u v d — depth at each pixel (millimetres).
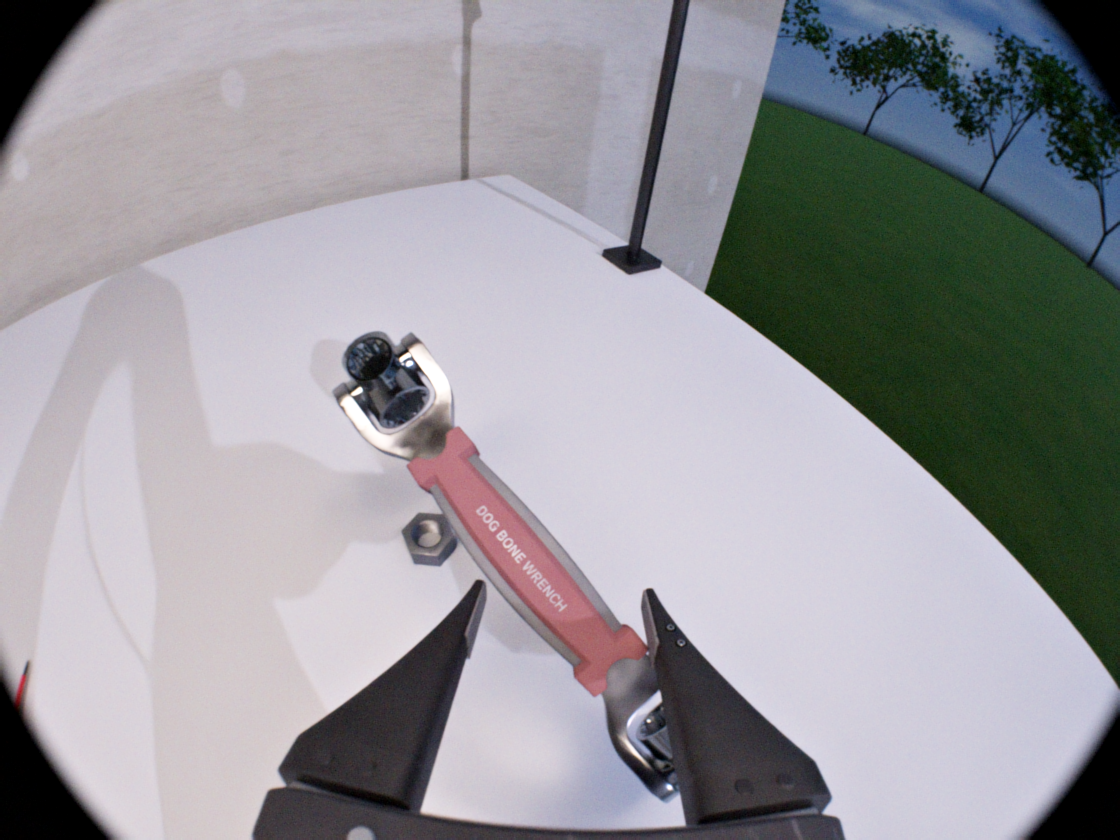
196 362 369
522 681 222
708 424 383
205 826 127
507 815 170
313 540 265
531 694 218
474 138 787
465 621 147
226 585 230
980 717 198
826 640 249
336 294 471
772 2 848
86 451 272
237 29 422
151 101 409
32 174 326
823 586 278
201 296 453
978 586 277
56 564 198
